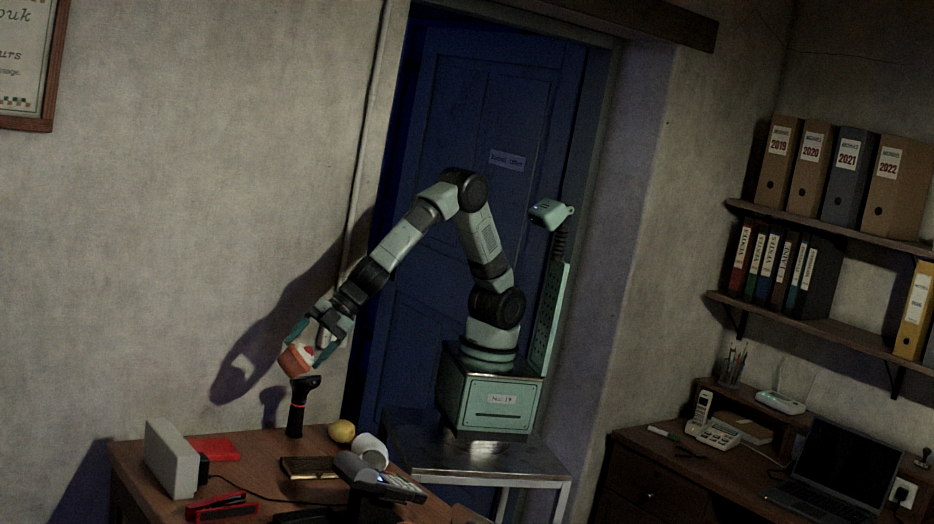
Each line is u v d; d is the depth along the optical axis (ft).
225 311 6.707
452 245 12.037
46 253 5.742
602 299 9.896
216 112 6.258
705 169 9.945
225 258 6.595
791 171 9.589
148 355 6.400
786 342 10.333
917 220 8.897
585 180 9.939
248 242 6.681
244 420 7.052
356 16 6.747
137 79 5.837
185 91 6.073
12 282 5.641
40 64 5.372
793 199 9.427
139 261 6.176
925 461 8.501
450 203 6.641
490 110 11.522
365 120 6.993
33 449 6.001
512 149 11.108
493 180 11.387
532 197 10.802
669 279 10.033
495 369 7.206
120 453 5.984
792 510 8.177
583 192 9.958
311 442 6.843
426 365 12.408
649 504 9.400
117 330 6.199
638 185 9.537
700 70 9.455
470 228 6.910
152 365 6.439
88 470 6.309
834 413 9.769
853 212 8.947
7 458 5.891
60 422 6.086
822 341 9.948
